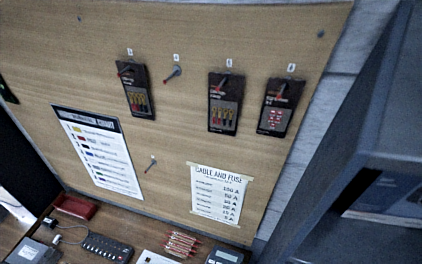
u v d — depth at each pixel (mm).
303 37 420
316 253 453
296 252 459
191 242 1132
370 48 414
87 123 837
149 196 1071
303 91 481
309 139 570
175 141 732
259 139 604
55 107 843
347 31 409
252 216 871
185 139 708
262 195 761
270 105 519
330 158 361
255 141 614
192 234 1190
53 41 640
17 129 1101
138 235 1226
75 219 1328
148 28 511
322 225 479
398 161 239
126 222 1275
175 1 472
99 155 967
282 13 409
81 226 1299
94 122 817
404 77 286
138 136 784
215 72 508
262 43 449
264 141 603
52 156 1155
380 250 441
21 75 796
